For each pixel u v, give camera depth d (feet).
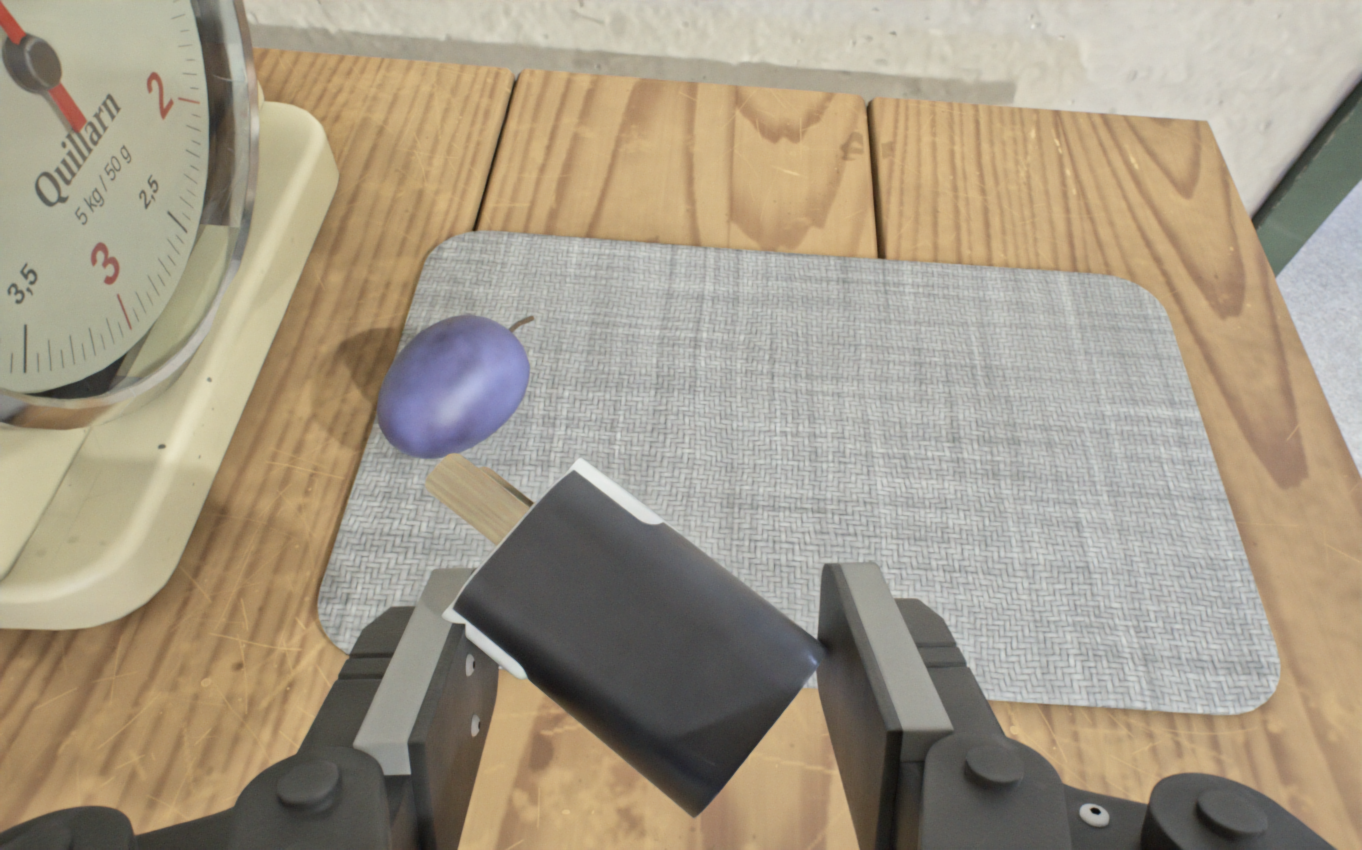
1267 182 1.781
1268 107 1.644
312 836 0.253
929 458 0.919
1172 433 0.954
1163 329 1.039
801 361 0.982
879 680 0.326
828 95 1.266
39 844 0.247
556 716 0.757
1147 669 0.803
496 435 0.905
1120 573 0.856
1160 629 0.826
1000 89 1.635
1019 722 0.778
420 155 1.148
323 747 0.310
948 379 0.979
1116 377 0.994
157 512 0.749
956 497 0.894
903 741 0.303
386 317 0.994
